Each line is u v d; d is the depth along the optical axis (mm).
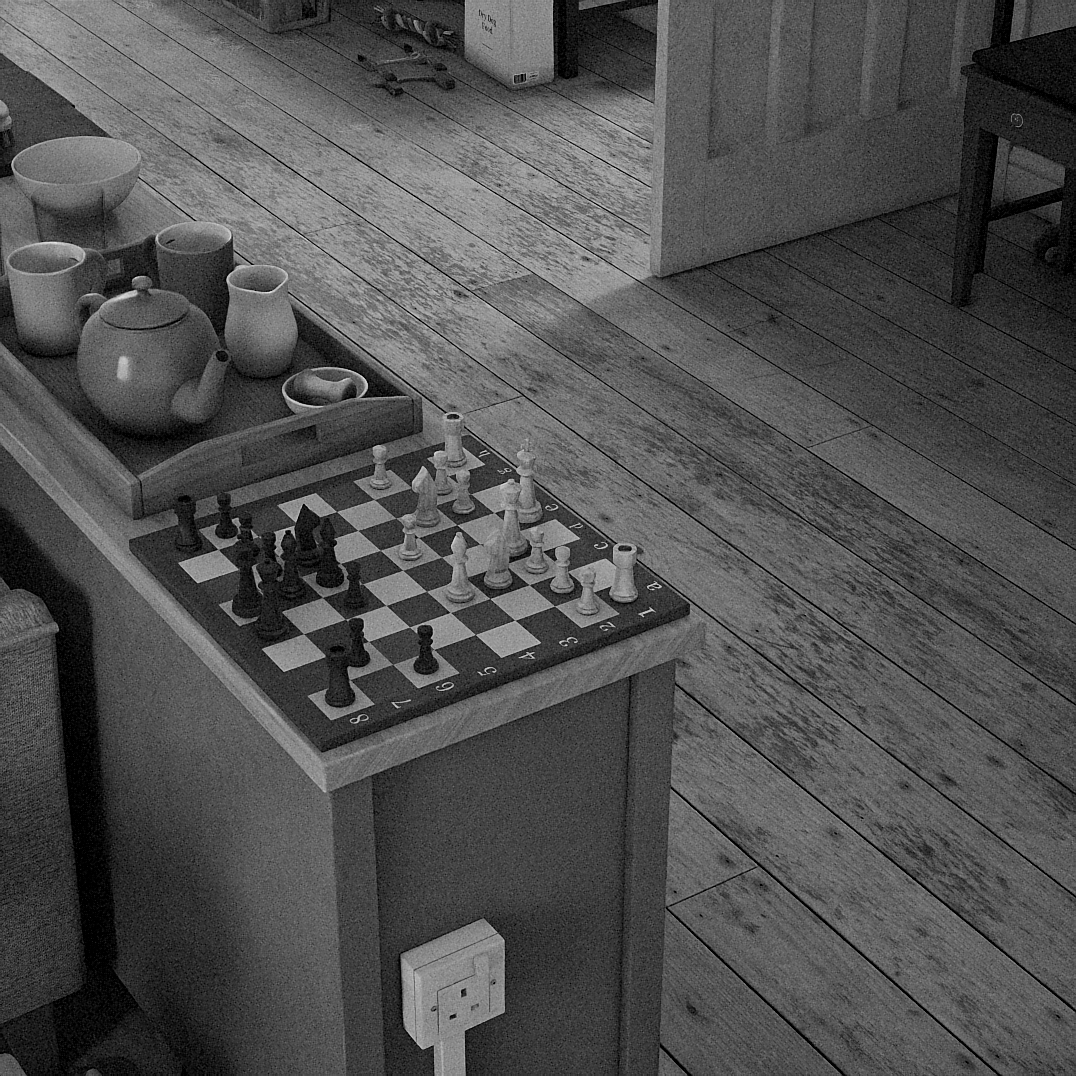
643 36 5493
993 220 4293
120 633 2145
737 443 3750
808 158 4365
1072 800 2936
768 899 2766
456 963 1921
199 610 1912
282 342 2260
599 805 1989
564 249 4416
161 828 2214
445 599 1928
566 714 1912
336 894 1836
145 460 2138
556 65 5315
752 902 2761
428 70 5255
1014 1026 2579
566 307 4193
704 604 3331
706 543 3479
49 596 2311
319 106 5078
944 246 4436
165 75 5246
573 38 5190
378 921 1878
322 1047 1995
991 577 3398
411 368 3979
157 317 2120
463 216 4552
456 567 1914
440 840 1894
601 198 4634
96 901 2500
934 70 4470
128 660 2148
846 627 3282
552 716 1903
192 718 2037
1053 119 3839
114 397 2124
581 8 5165
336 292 4245
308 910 1923
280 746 1866
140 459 2140
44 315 2293
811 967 2662
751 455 3716
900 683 3161
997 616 3307
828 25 4259
